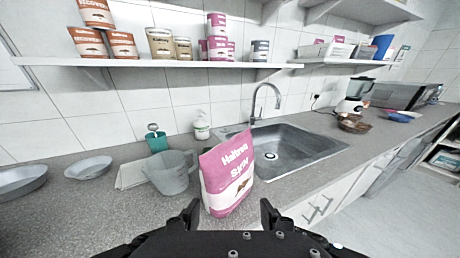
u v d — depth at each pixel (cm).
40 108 52.8
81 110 58.3
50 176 49.7
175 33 60.2
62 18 45.5
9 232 32.8
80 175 49.9
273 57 87.2
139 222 35.0
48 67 49.0
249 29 73.0
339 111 117.9
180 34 61.1
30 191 43.2
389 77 173.3
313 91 120.2
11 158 55.7
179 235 8.4
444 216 112.5
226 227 34.0
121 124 67.3
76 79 53.4
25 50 45.2
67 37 47.8
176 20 58.4
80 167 52.2
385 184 120.9
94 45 43.6
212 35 49.2
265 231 8.8
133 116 68.0
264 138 99.2
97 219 35.7
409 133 84.4
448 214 114.1
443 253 89.9
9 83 46.0
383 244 94.4
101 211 37.7
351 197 102.2
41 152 58.9
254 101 85.6
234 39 72.0
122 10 50.4
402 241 96.0
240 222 35.1
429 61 172.0
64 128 58.6
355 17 96.0
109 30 43.7
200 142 73.0
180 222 10.9
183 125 81.7
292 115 116.0
